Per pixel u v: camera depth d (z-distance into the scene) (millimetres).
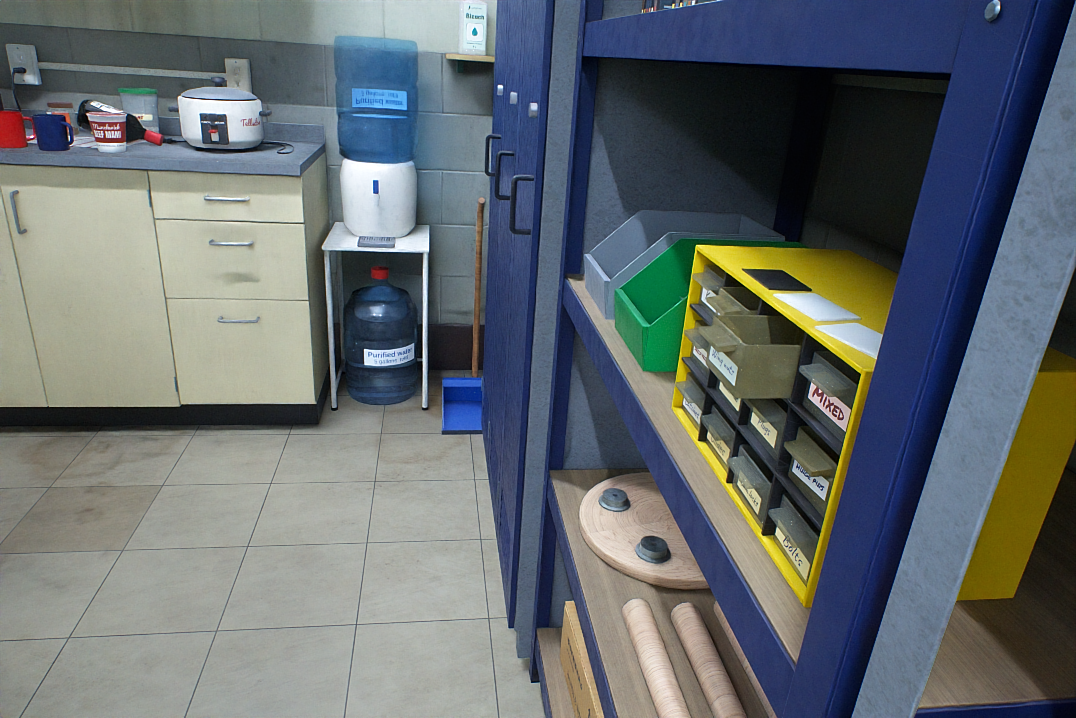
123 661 1515
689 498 619
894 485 346
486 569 1858
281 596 1721
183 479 2144
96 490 2066
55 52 2374
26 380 2244
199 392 2335
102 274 2152
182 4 2370
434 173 2685
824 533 468
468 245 2807
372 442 2414
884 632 348
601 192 1201
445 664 1562
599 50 959
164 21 2382
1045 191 258
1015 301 271
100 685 1456
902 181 971
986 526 485
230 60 2415
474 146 2667
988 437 284
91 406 2305
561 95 1133
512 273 1503
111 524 1929
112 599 1677
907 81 962
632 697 888
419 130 2620
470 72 2567
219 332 2267
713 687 871
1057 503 638
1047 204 257
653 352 843
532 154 1221
